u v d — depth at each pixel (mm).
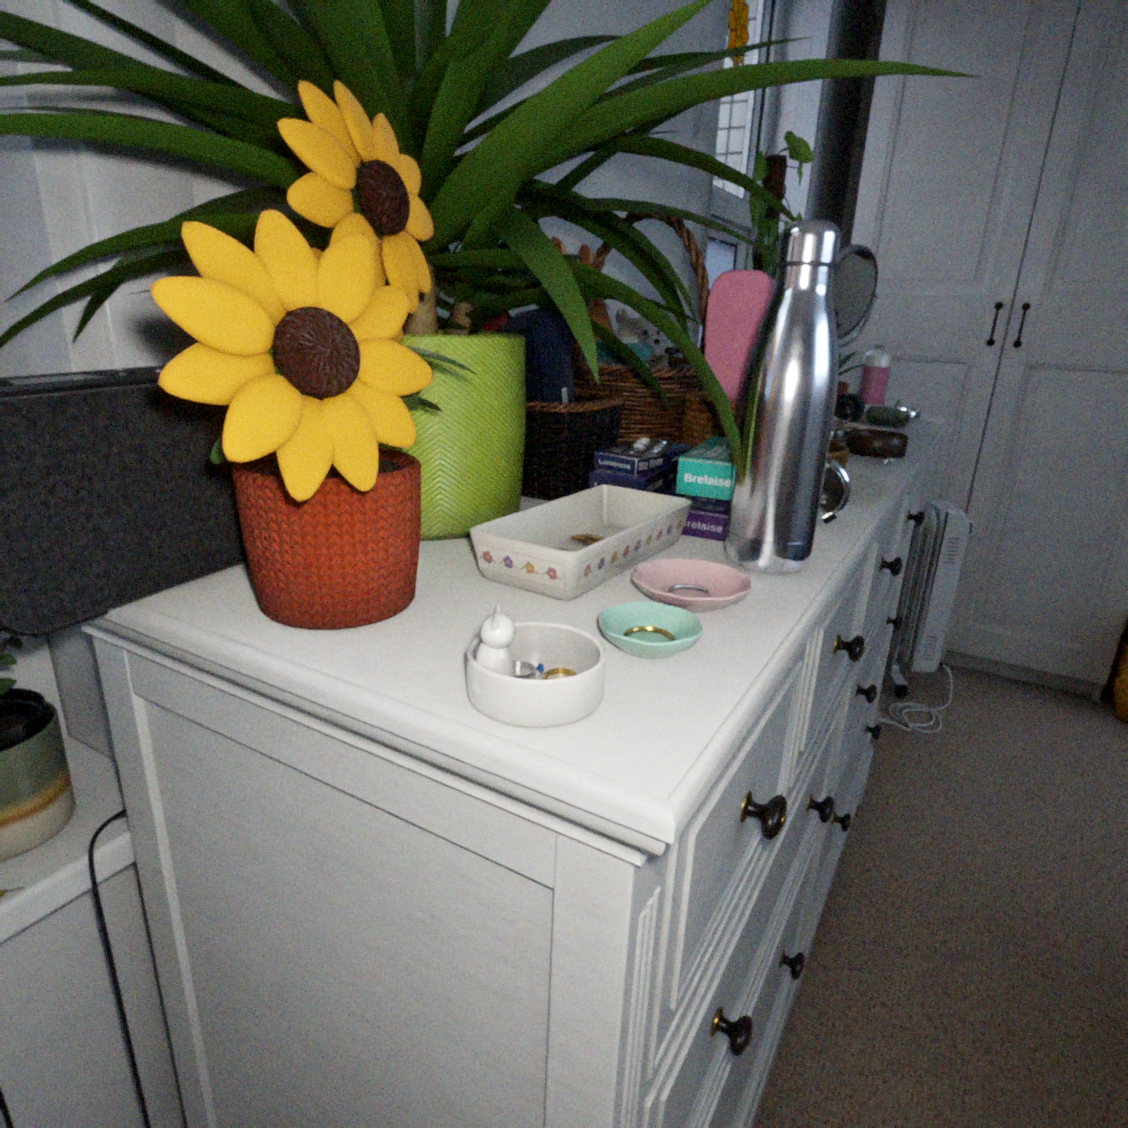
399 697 381
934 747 2123
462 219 550
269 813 530
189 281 318
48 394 414
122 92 585
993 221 2206
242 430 336
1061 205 2110
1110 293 2111
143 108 601
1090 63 1999
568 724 362
